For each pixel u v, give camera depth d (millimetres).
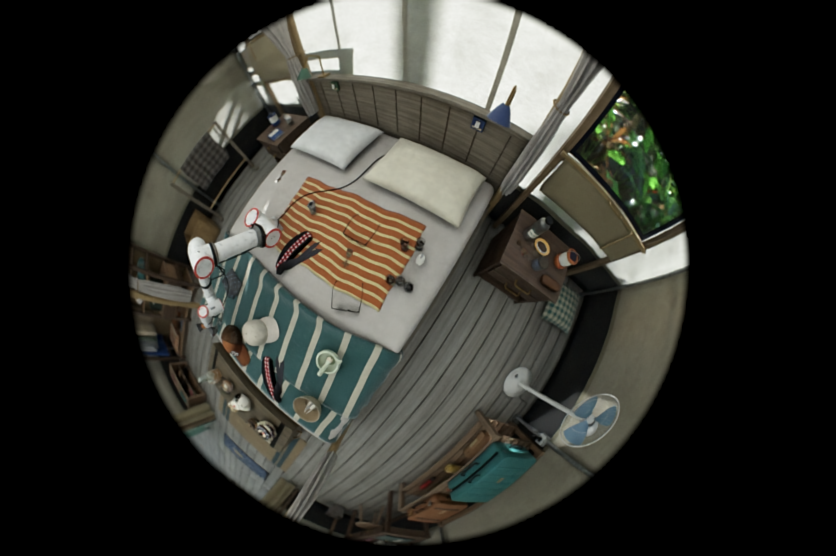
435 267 1015
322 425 825
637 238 540
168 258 1081
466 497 575
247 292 976
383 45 559
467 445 1131
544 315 1420
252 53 426
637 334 593
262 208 1096
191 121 577
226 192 1788
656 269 520
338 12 272
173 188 850
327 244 1037
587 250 1095
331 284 994
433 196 962
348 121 1099
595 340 1043
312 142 1058
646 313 567
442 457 1224
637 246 574
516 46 303
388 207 1080
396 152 1018
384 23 385
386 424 1317
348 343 927
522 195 1104
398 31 435
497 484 593
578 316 1466
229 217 1706
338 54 664
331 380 890
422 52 555
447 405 1357
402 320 963
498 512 395
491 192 1120
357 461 1202
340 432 872
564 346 1431
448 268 1023
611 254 808
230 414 1194
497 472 632
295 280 1000
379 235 1046
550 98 460
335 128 1062
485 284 1558
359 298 981
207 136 881
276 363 895
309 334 938
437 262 1021
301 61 645
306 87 884
